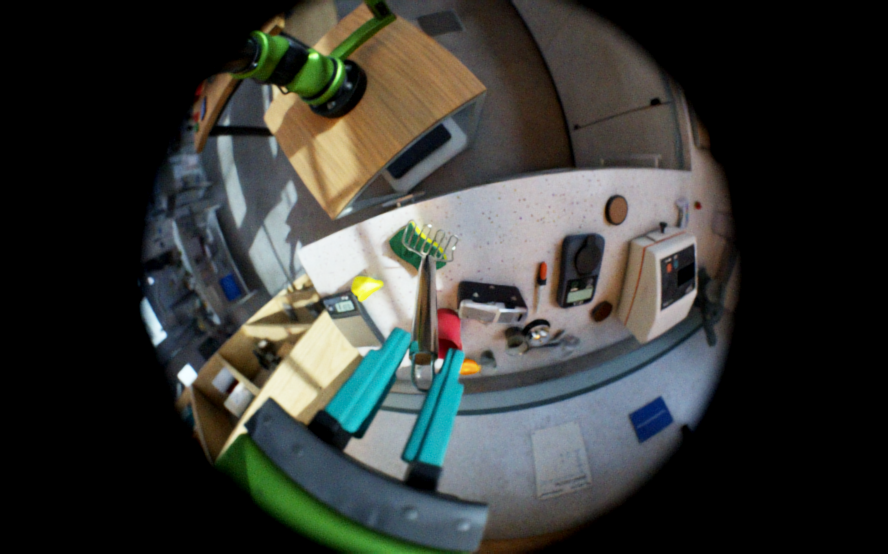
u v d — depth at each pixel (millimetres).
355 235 376
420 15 473
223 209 1386
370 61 252
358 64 254
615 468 130
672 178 183
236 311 2671
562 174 266
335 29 173
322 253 409
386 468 326
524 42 529
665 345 306
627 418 226
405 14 463
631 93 221
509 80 720
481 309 322
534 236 330
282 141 358
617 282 344
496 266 371
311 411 406
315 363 509
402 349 107
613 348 434
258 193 1249
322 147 373
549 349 421
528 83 706
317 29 338
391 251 384
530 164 977
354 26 177
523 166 992
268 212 1343
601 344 452
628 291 318
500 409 448
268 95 743
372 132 352
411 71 270
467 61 686
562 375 455
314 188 430
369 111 326
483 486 243
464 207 324
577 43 256
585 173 254
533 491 188
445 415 66
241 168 1110
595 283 324
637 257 269
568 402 377
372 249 387
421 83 286
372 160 387
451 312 425
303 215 1324
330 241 390
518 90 747
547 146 898
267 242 1521
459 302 338
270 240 1502
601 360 425
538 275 367
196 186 859
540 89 710
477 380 561
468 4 384
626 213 257
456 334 375
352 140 363
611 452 176
